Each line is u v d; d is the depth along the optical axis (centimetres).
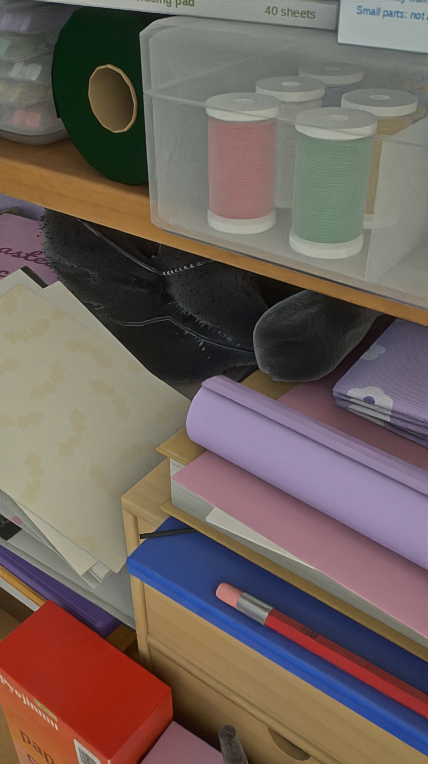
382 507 23.7
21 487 38.3
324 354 32.2
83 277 49.1
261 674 35.0
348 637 26.9
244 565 29.8
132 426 42.6
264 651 27.0
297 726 35.2
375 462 24.3
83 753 38.4
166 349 47.3
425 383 29.6
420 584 23.8
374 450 25.1
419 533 23.0
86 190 31.8
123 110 31.0
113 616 44.2
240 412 27.2
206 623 35.9
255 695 36.3
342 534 25.7
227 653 36.0
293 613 27.8
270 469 26.3
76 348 44.6
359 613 27.2
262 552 29.4
